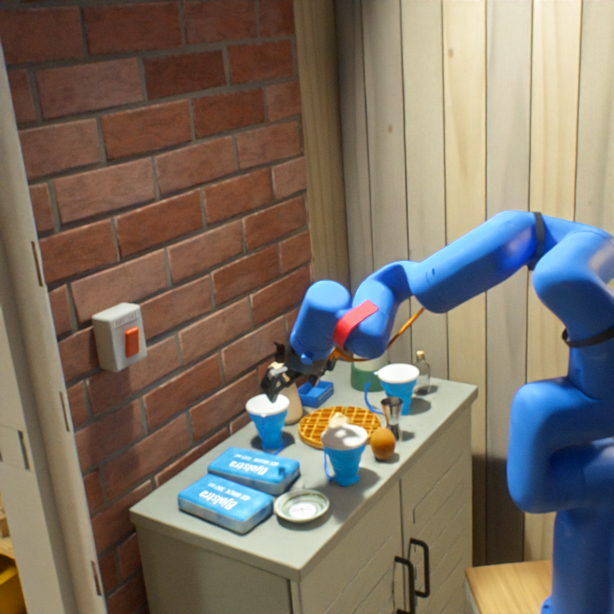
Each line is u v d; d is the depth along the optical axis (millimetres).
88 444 1457
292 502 1501
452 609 2004
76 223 1377
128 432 1539
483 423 2084
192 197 1608
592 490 1154
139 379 1548
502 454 2083
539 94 1749
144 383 1561
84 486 1462
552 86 1729
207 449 1747
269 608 1425
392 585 1685
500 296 1947
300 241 1947
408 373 1796
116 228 1452
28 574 1597
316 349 1377
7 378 1421
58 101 1313
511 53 1754
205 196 1640
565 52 1694
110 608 1559
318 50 1908
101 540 1515
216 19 1602
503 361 1998
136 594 1617
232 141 1694
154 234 1532
